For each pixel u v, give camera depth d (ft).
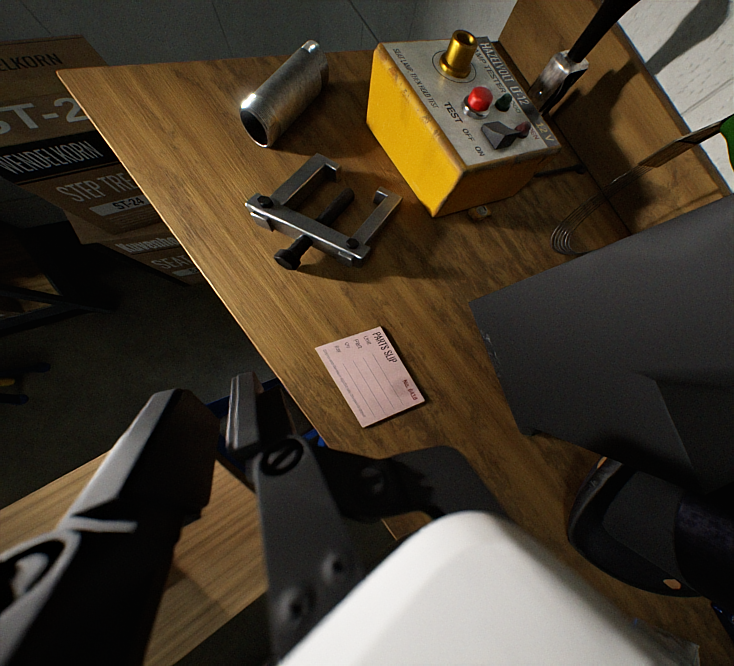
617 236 0.906
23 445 2.302
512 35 0.863
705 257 0.259
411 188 0.725
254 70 0.674
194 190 0.596
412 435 0.633
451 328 0.701
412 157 0.639
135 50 1.483
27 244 2.168
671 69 0.681
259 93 0.552
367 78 0.754
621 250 0.326
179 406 0.170
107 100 0.580
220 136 0.628
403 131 0.611
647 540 0.571
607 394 0.411
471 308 0.715
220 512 0.868
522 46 0.858
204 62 0.646
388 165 0.728
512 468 0.683
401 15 1.199
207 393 2.695
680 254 0.275
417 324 0.679
